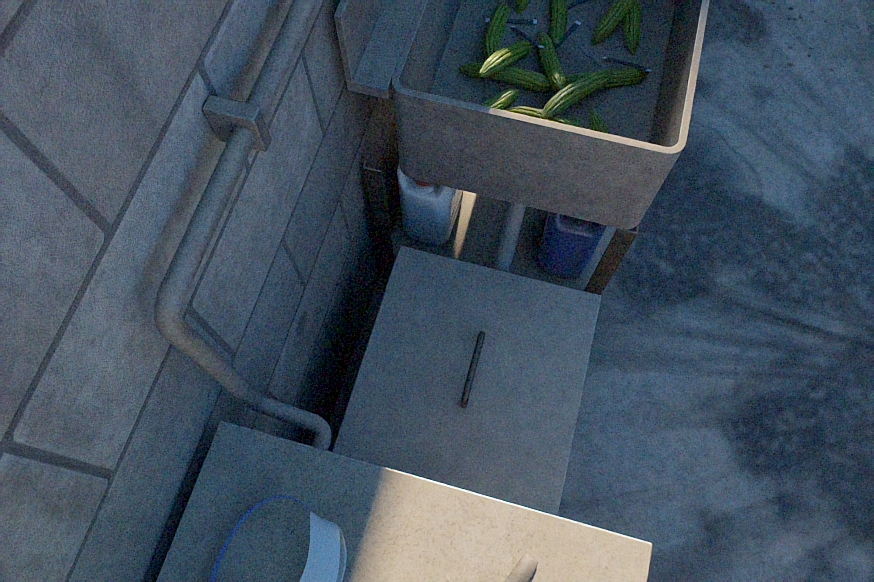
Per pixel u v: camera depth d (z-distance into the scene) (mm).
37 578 634
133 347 702
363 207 1515
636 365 1806
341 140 1232
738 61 2190
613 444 1727
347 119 1236
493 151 1165
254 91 742
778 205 1990
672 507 1670
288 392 1305
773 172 2033
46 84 492
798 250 1934
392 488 895
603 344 1828
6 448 551
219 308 889
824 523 1656
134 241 655
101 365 652
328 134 1149
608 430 1741
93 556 729
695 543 1638
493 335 1372
